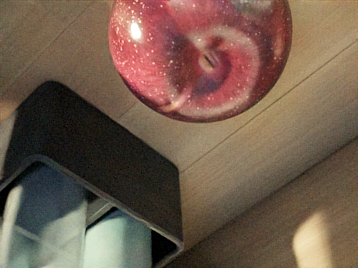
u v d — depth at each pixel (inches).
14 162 8.30
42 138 8.28
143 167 9.77
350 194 9.95
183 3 6.81
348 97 9.93
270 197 11.33
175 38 6.94
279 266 10.27
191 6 6.78
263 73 7.35
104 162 9.01
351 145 10.50
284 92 9.79
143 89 7.36
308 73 9.56
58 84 9.26
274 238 10.70
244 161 10.77
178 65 7.10
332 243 9.69
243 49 7.12
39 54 9.04
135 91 7.54
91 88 9.51
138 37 7.00
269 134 10.37
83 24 8.75
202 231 11.99
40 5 8.50
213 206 11.52
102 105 9.75
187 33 6.96
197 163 10.73
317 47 9.24
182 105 7.46
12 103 9.62
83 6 8.55
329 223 9.95
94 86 9.49
